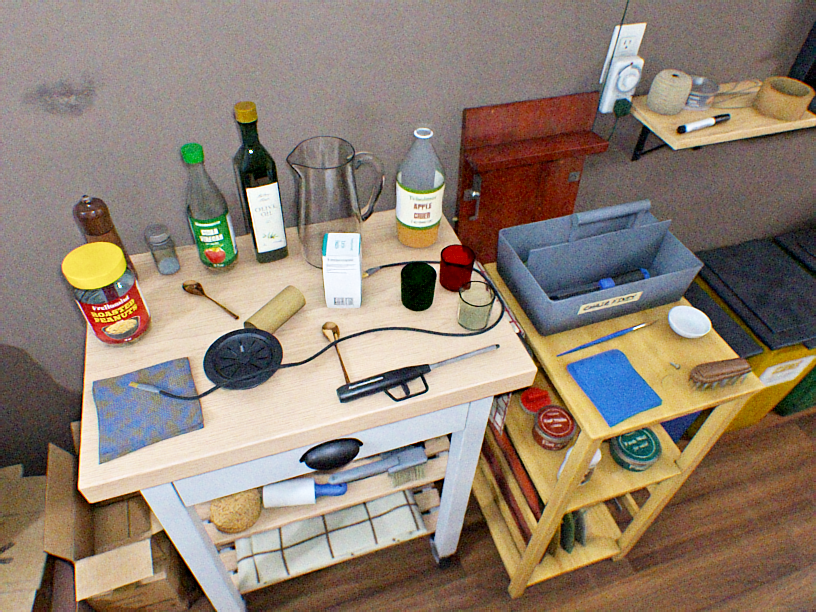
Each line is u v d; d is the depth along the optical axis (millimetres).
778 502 1711
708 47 1240
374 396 867
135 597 1324
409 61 1047
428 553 1576
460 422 998
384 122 1118
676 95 1172
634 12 1124
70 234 1072
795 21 1267
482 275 1056
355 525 1424
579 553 1515
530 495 1281
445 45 1048
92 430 812
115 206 1062
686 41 1211
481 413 1002
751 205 1691
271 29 935
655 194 1521
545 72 1155
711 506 1696
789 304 1546
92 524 1363
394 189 1237
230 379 823
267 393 864
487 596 1505
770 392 1701
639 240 1119
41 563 1221
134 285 872
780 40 1291
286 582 1514
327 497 1195
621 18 1124
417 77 1074
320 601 1484
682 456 1207
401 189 1023
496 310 998
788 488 1744
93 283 813
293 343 933
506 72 1127
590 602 1503
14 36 831
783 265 1656
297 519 1163
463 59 1079
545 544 1258
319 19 948
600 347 1053
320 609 1471
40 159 961
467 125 1153
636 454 1193
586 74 1189
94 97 921
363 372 897
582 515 1320
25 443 1418
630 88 1194
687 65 1256
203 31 905
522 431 1273
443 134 1180
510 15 1048
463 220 1303
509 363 918
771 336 1469
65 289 1151
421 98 1107
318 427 830
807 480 1764
